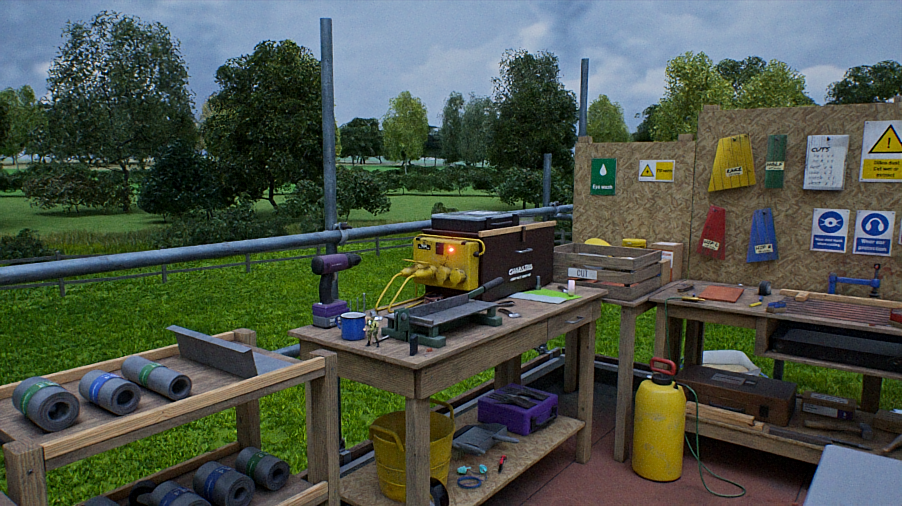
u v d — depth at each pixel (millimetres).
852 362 2595
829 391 10802
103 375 1461
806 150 3091
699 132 3385
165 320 15558
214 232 25915
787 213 3174
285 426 9347
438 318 2091
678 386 2865
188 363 1786
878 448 2664
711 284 3352
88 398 1459
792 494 2765
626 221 3692
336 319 2150
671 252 3404
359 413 9894
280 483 1832
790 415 2952
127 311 16345
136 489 1705
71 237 31772
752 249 3255
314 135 45006
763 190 3228
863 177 2959
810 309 2787
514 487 2814
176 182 40477
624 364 2977
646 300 3021
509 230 2722
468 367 2103
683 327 15092
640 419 2873
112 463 8222
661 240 3579
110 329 14471
